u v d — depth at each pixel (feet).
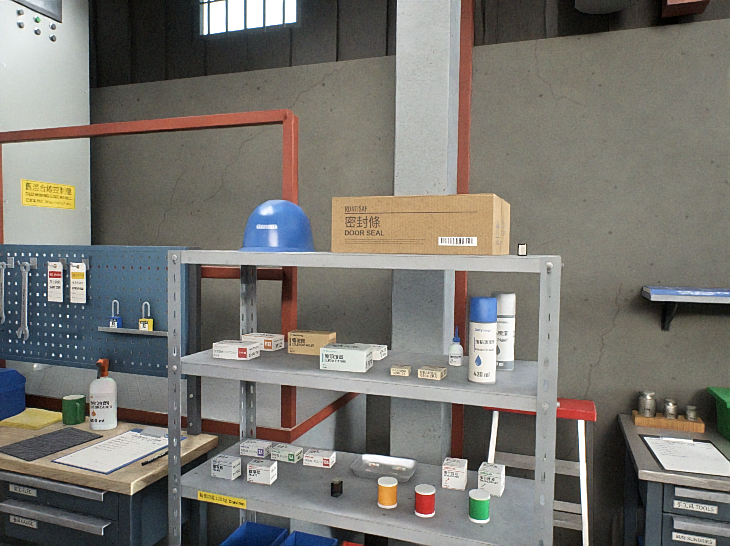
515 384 4.238
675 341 7.214
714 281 7.038
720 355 7.048
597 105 7.417
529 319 7.825
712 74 6.956
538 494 3.909
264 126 9.130
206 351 5.400
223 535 6.519
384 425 8.626
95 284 6.674
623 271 7.390
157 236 9.951
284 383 4.575
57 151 8.922
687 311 7.154
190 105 9.603
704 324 7.095
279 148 9.052
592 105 7.438
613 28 7.359
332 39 8.716
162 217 9.898
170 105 9.744
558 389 7.730
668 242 7.196
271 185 9.129
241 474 5.209
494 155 7.898
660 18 7.240
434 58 6.494
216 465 5.127
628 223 7.347
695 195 7.071
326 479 5.122
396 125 6.682
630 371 7.410
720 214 6.987
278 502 4.648
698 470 5.492
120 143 10.150
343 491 4.874
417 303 6.682
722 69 6.917
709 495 5.319
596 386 7.561
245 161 9.277
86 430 6.482
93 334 6.716
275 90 9.035
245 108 9.237
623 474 7.490
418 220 4.289
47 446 5.915
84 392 7.531
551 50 7.585
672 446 6.162
